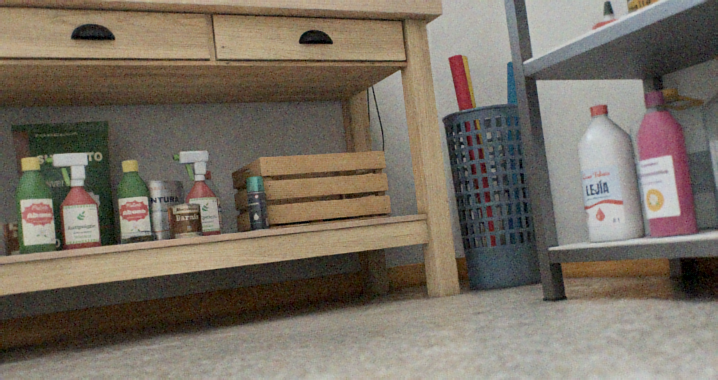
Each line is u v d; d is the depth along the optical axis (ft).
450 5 8.854
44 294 7.031
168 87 6.739
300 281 8.134
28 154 6.509
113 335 6.869
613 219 4.979
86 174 6.603
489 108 7.049
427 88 6.975
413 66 6.935
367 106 8.810
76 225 5.955
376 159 7.075
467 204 7.191
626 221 4.949
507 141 7.062
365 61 6.877
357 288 8.426
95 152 6.706
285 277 8.110
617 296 5.066
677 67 5.709
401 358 3.490
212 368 3.911
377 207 7.019
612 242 4.814
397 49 6.921
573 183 7.141
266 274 8.019
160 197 6.724
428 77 6.995
